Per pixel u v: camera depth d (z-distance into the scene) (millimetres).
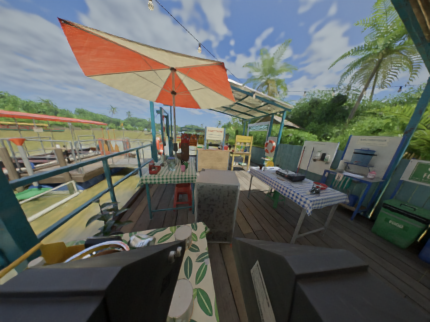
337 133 10008
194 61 1030
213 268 1047
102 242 448
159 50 842
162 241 566
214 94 1926
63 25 656
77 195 2648
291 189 1319
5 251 533
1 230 504
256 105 4329
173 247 68
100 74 1383
